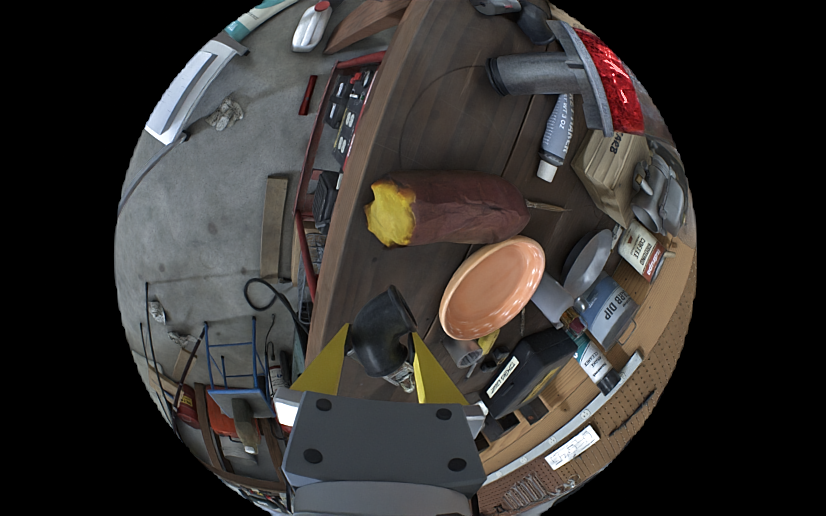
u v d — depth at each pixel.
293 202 1.167
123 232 0.717
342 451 0.073
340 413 0.092
